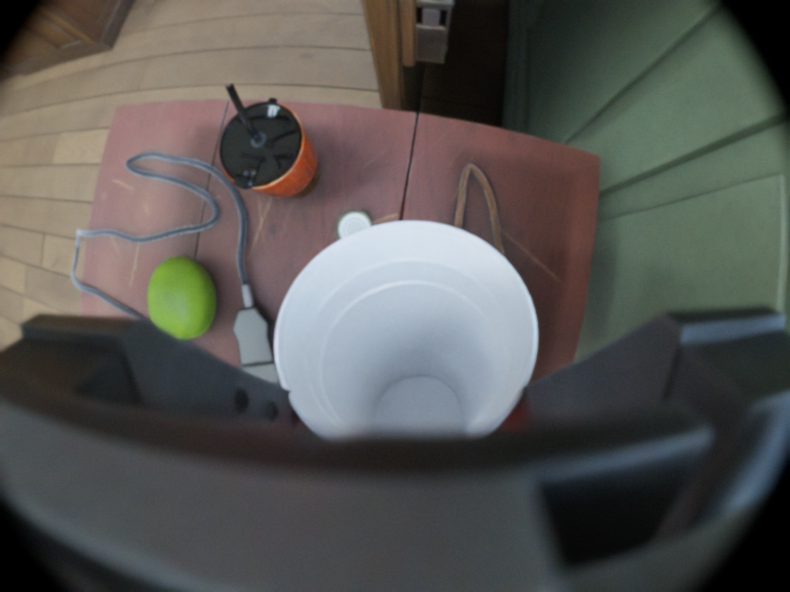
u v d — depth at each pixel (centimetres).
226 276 33.7
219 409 6.4
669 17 22.2
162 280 28.2
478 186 31.9
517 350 11.7
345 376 16.7
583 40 44.7
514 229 31.8
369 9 22.8
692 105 20.9
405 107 42.9
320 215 33.0
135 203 34.4
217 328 33.9
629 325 30.4
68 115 116.8
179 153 33.8
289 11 108.7
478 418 12.3
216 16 110.7
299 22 108.6
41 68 115.7
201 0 111.0
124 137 34.4
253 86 110.2
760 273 14.5
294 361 12.3
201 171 33.7
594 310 38.4
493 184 31.8
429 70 106.2
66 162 117.0
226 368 6.9
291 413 10.8
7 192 121.1
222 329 33.9
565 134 53.3
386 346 18.9
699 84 19.5
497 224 31.3
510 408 9.8
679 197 25.2
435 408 20.7
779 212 12.8
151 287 28.4
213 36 110.9
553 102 59.9
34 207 119.2
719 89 17.1
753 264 15.2
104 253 34.8
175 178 33.4
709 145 19.8
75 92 116.4
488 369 14.9
